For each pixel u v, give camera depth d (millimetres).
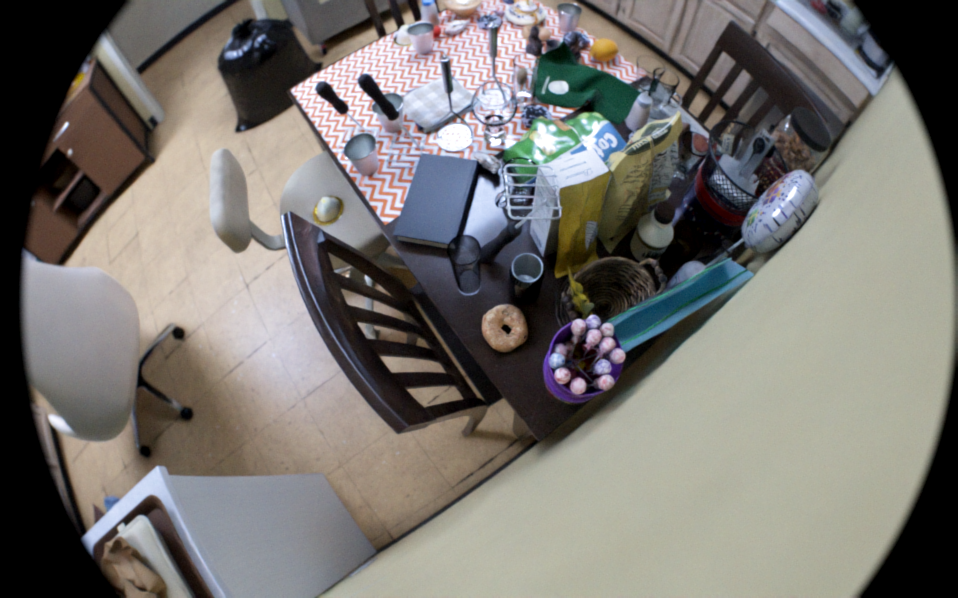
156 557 480
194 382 1590
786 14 1195
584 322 620
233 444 1504
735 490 115
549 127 924
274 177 1932
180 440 1498
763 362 210
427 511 1432
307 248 704
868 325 113
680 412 282
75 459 1410
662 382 489
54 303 736
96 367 931
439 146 1018
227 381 1594
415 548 706
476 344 856
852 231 228
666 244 820
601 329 614
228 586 559
